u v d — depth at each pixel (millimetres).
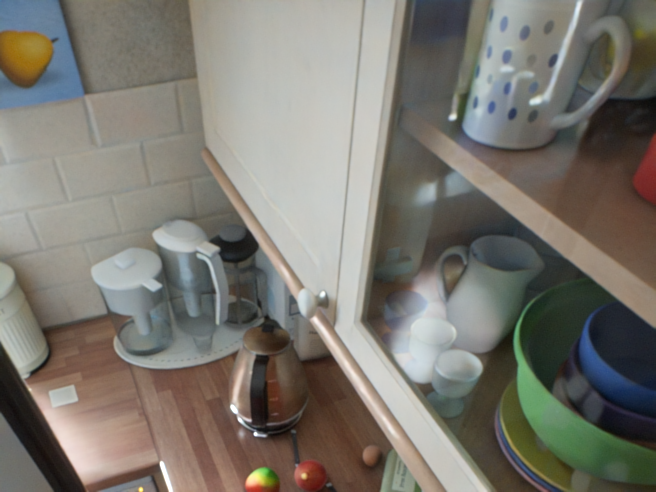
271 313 1454
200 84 936
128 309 1261
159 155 1225
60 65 1028
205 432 1236
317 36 518
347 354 670
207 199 1345
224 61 796
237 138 850
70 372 1367
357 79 468
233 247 1244
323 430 1232
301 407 1170
